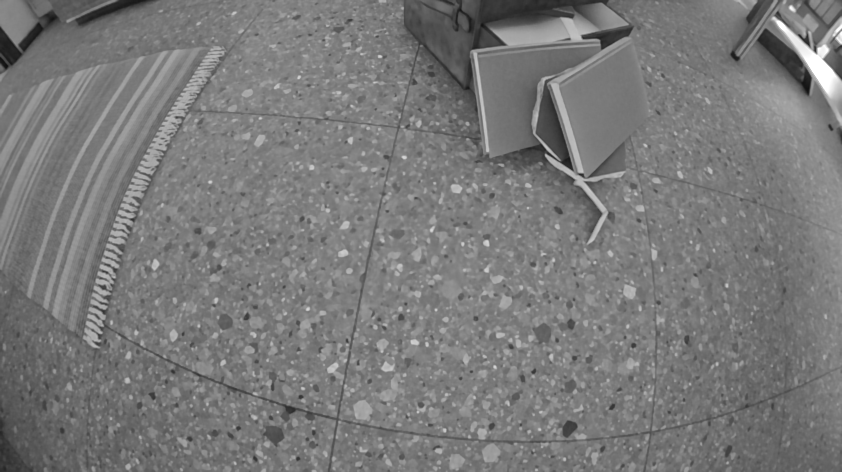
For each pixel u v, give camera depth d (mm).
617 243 406
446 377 331
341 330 351
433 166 449
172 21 644
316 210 415
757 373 304
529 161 459
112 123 479
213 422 289
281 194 423
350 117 484
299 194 424
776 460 216
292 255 387
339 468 281
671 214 429
